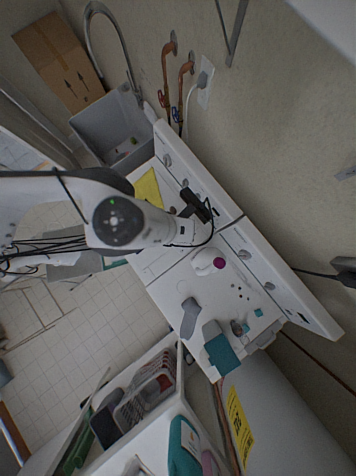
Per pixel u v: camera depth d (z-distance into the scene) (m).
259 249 0.465
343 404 0.555
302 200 0.380
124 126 1.011
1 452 1.288
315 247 0.446
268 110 0.311
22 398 1.404
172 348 1.158
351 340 0.606
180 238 0.253
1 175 0.147
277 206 0.469
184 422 0.550
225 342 0.479
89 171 0.171
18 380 1.424
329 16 0.082
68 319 1.483
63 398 1.398
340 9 0.078
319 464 0.322
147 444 0.566
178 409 0.578
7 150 1.719
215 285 0.613
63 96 1.001
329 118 0.242
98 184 0.175
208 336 0.509
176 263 0.637
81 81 0.995
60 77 0.919
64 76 0.926
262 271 0.521
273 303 0.600
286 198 0.419
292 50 0.228
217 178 0.672
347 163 0.259
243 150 0.438
